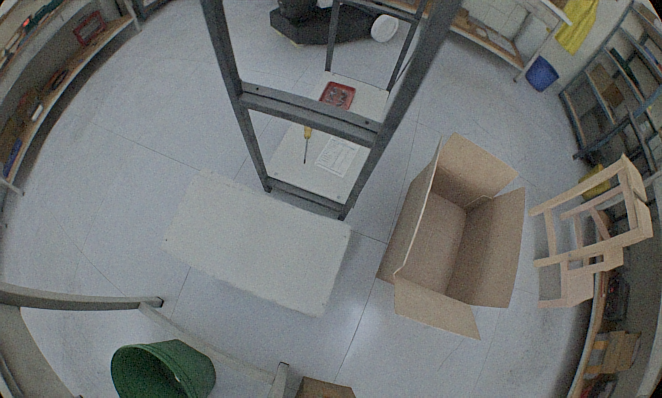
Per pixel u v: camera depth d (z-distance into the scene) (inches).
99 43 36.43
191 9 53.38
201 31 47.22
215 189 28.21
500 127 42.90
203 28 47.84
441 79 45.88
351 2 22.77
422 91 43.32
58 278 22.63
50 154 31.01
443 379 24.85
